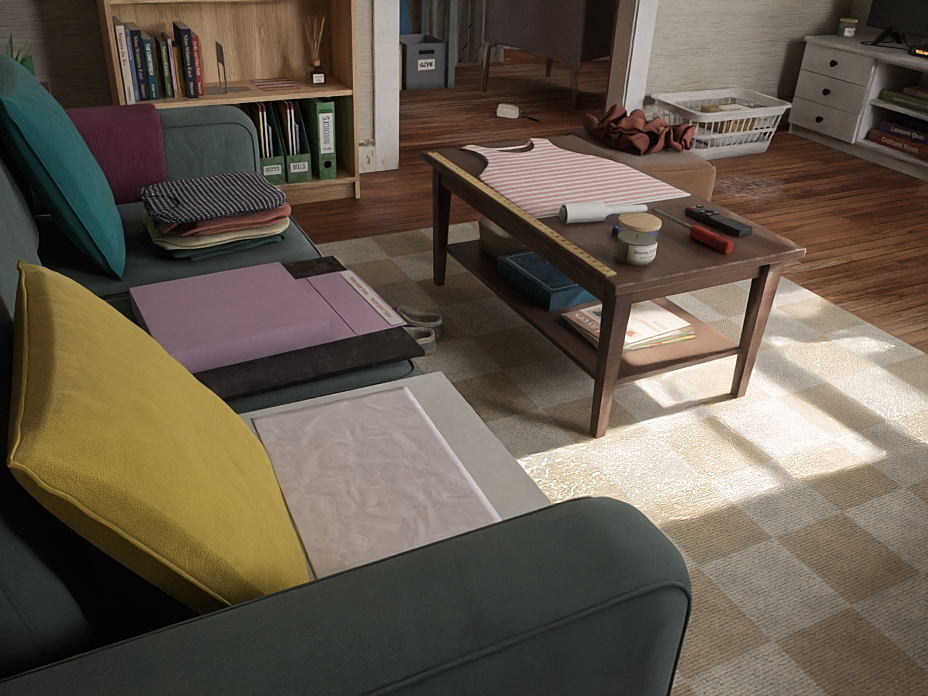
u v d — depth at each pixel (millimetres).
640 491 1823
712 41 4189
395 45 3441
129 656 666
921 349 2452
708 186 2794
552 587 751
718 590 1579
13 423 694
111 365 792
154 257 1764
